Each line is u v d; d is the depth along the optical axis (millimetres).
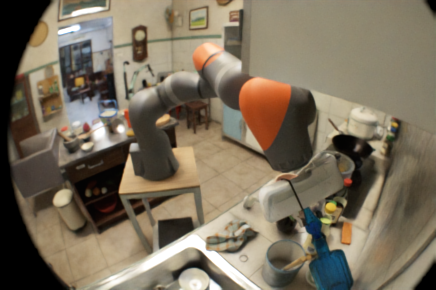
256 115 403
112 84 3753
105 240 1411
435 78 121
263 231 774
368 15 152
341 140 1363
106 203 1669
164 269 628
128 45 3448
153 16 3558
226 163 2648
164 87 795
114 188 1543
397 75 153
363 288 269
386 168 1238
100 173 1702
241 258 657
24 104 2105
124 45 3385
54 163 1455
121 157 1455
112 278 494
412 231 206
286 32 229
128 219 1693
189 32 3595
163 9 3639
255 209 886
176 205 1944
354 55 181
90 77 5862
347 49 185
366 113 1470
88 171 1258
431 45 112
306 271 592
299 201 417
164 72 4036
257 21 252
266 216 410
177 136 3275
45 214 1429
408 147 624
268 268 521
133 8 3161
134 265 576
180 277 662
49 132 1747
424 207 202
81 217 1457
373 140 1511
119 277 508
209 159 2718
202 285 669
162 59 4143
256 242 724
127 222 1658
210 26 3147
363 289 264
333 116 2213
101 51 9146
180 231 1381
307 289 524
